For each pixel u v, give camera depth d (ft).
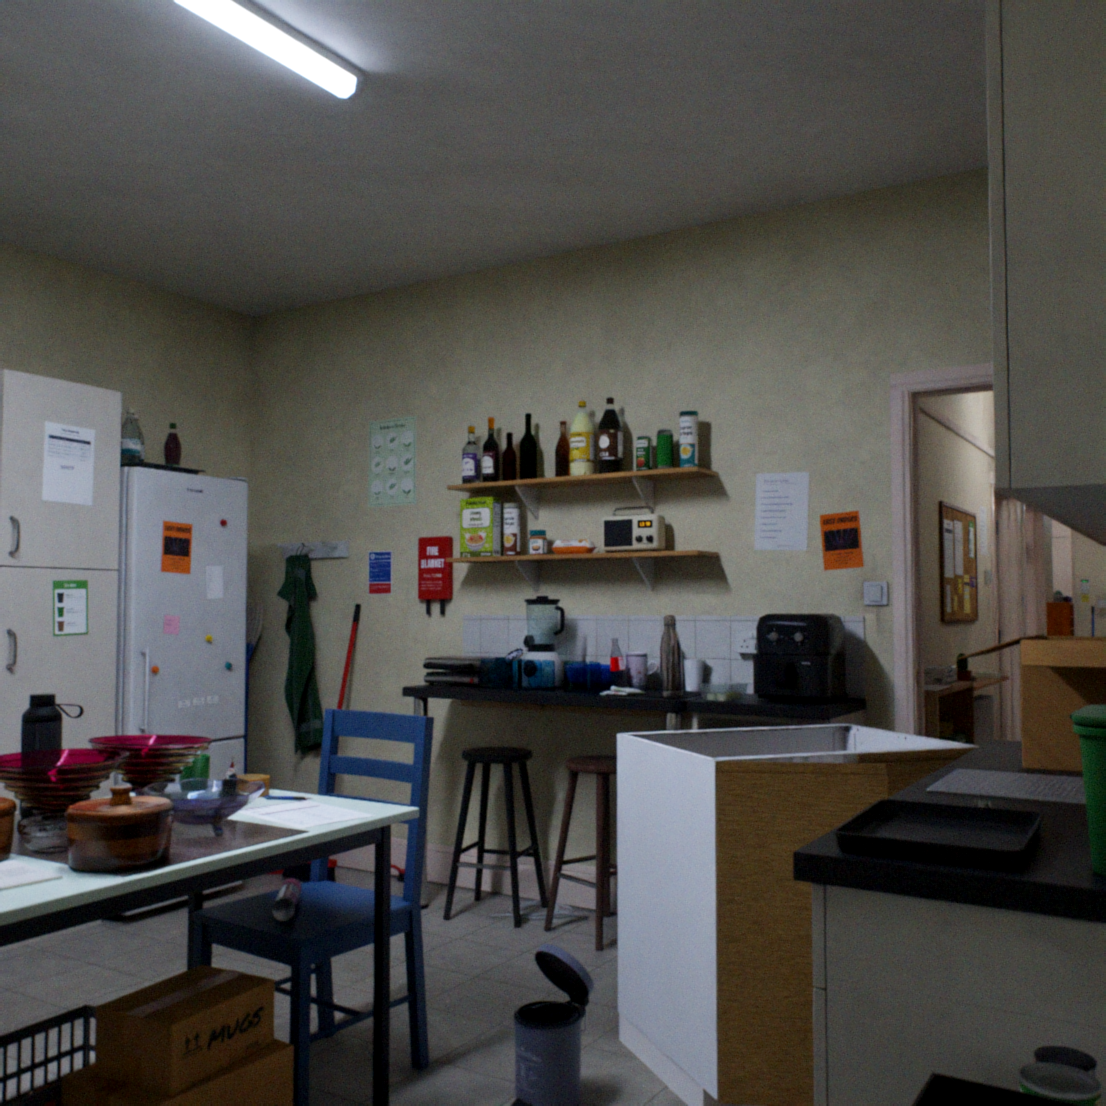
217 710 15.177
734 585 13.839
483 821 14.945
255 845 7.413
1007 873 4.497
